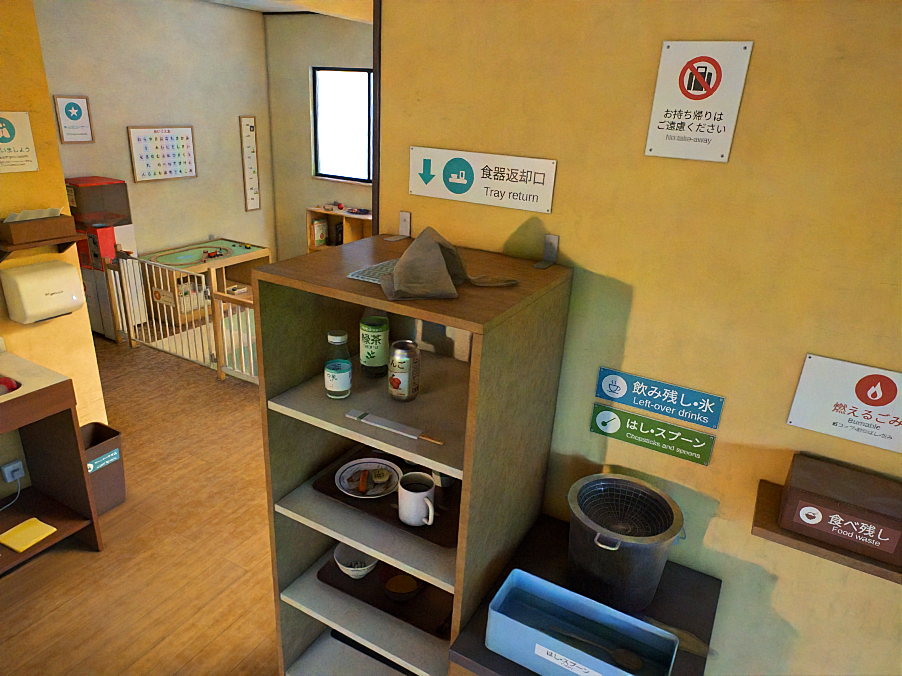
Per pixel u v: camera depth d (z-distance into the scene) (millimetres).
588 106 1199
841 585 1236
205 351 4503
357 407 1256
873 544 1031
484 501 1136
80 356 2753
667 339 1261
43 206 2473
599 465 1430
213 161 5609
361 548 1258
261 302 1185
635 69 1138
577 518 1215
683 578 1350
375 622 1392
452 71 1317
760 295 1149
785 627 1323
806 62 1008
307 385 1337
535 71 1230
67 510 2541
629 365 1319
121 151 4832
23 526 2416
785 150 1060
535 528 1482
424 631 1352
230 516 2802
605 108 1185
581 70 1186
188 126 5284
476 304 1033
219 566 2508
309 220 5851
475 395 992
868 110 987
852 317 1085
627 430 1361
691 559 1385
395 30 1353
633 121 1167
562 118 1231
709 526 1339
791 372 1162
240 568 2503
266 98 5981
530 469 1360
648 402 1317
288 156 6103
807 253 1090
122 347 4507
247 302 3723
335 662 1587
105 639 2153
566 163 1255
